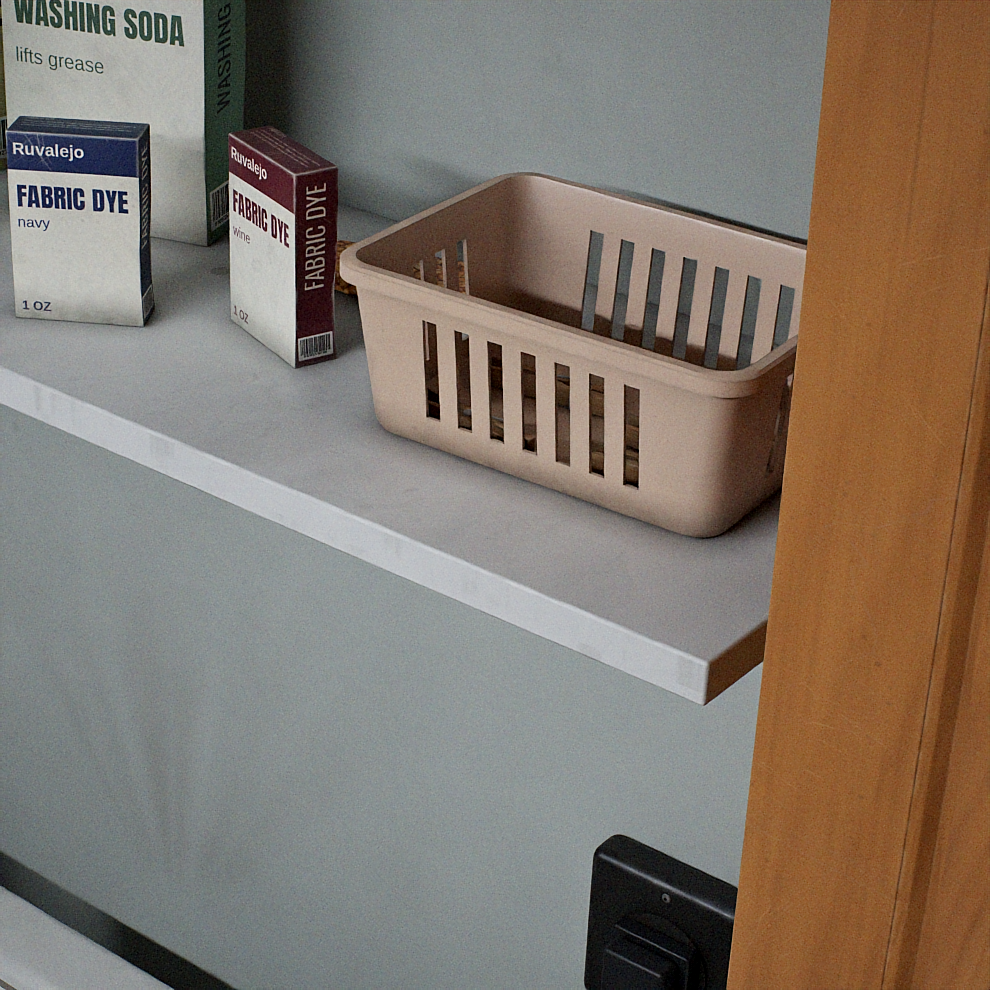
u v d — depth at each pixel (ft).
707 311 3.768
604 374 3.348
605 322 3.886
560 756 4.744
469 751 4.908
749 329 4.066
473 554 3.352
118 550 5.407
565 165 4.186
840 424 2.711
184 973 5.882
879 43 2.495
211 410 3.730
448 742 4.938
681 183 4.042
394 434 3.677
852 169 2.575
